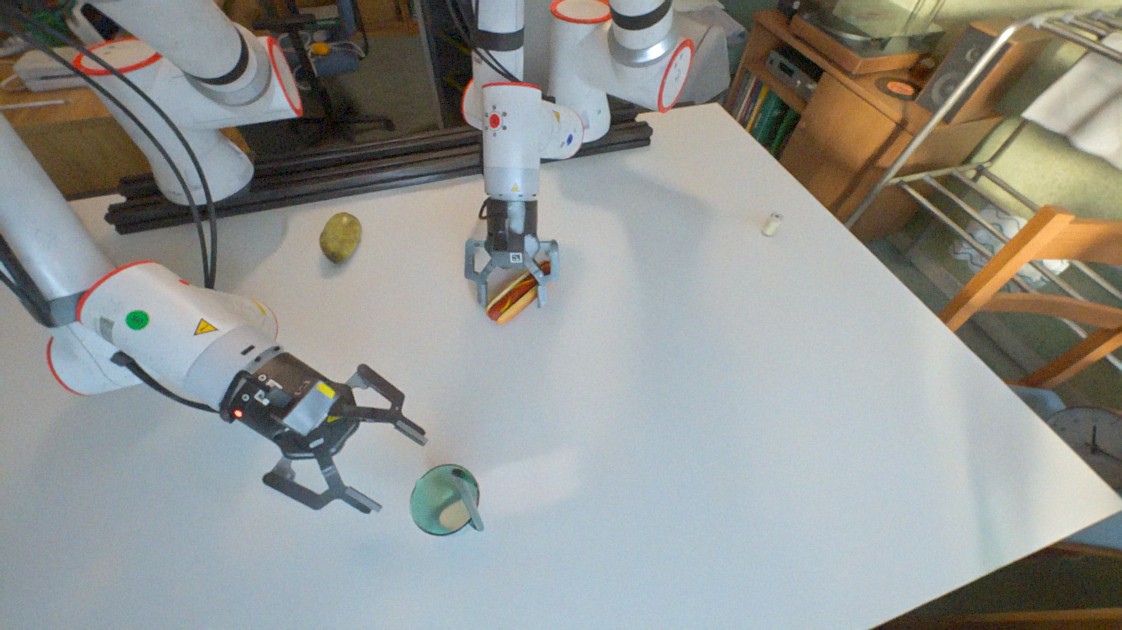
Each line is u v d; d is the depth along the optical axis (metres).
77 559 0.472
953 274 1.770
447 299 0.698
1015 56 1.254
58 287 0.404
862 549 0.499
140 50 0.626
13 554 0.473
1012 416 0.602
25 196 0.374
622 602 0.463
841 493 0.535
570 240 0.785
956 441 0.578
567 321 0.678
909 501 0.531
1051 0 1.331
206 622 0.443
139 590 0.457
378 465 0.541
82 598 0.451
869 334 0.679
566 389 0.609
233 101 0.627
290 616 0.448
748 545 0.498
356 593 0.461
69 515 0.498
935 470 0.555
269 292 0.697
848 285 0.738
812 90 1.823
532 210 0.609
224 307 0.419
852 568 0.487
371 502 0.413
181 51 0.494
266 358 0.407
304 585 0.464
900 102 1.494
